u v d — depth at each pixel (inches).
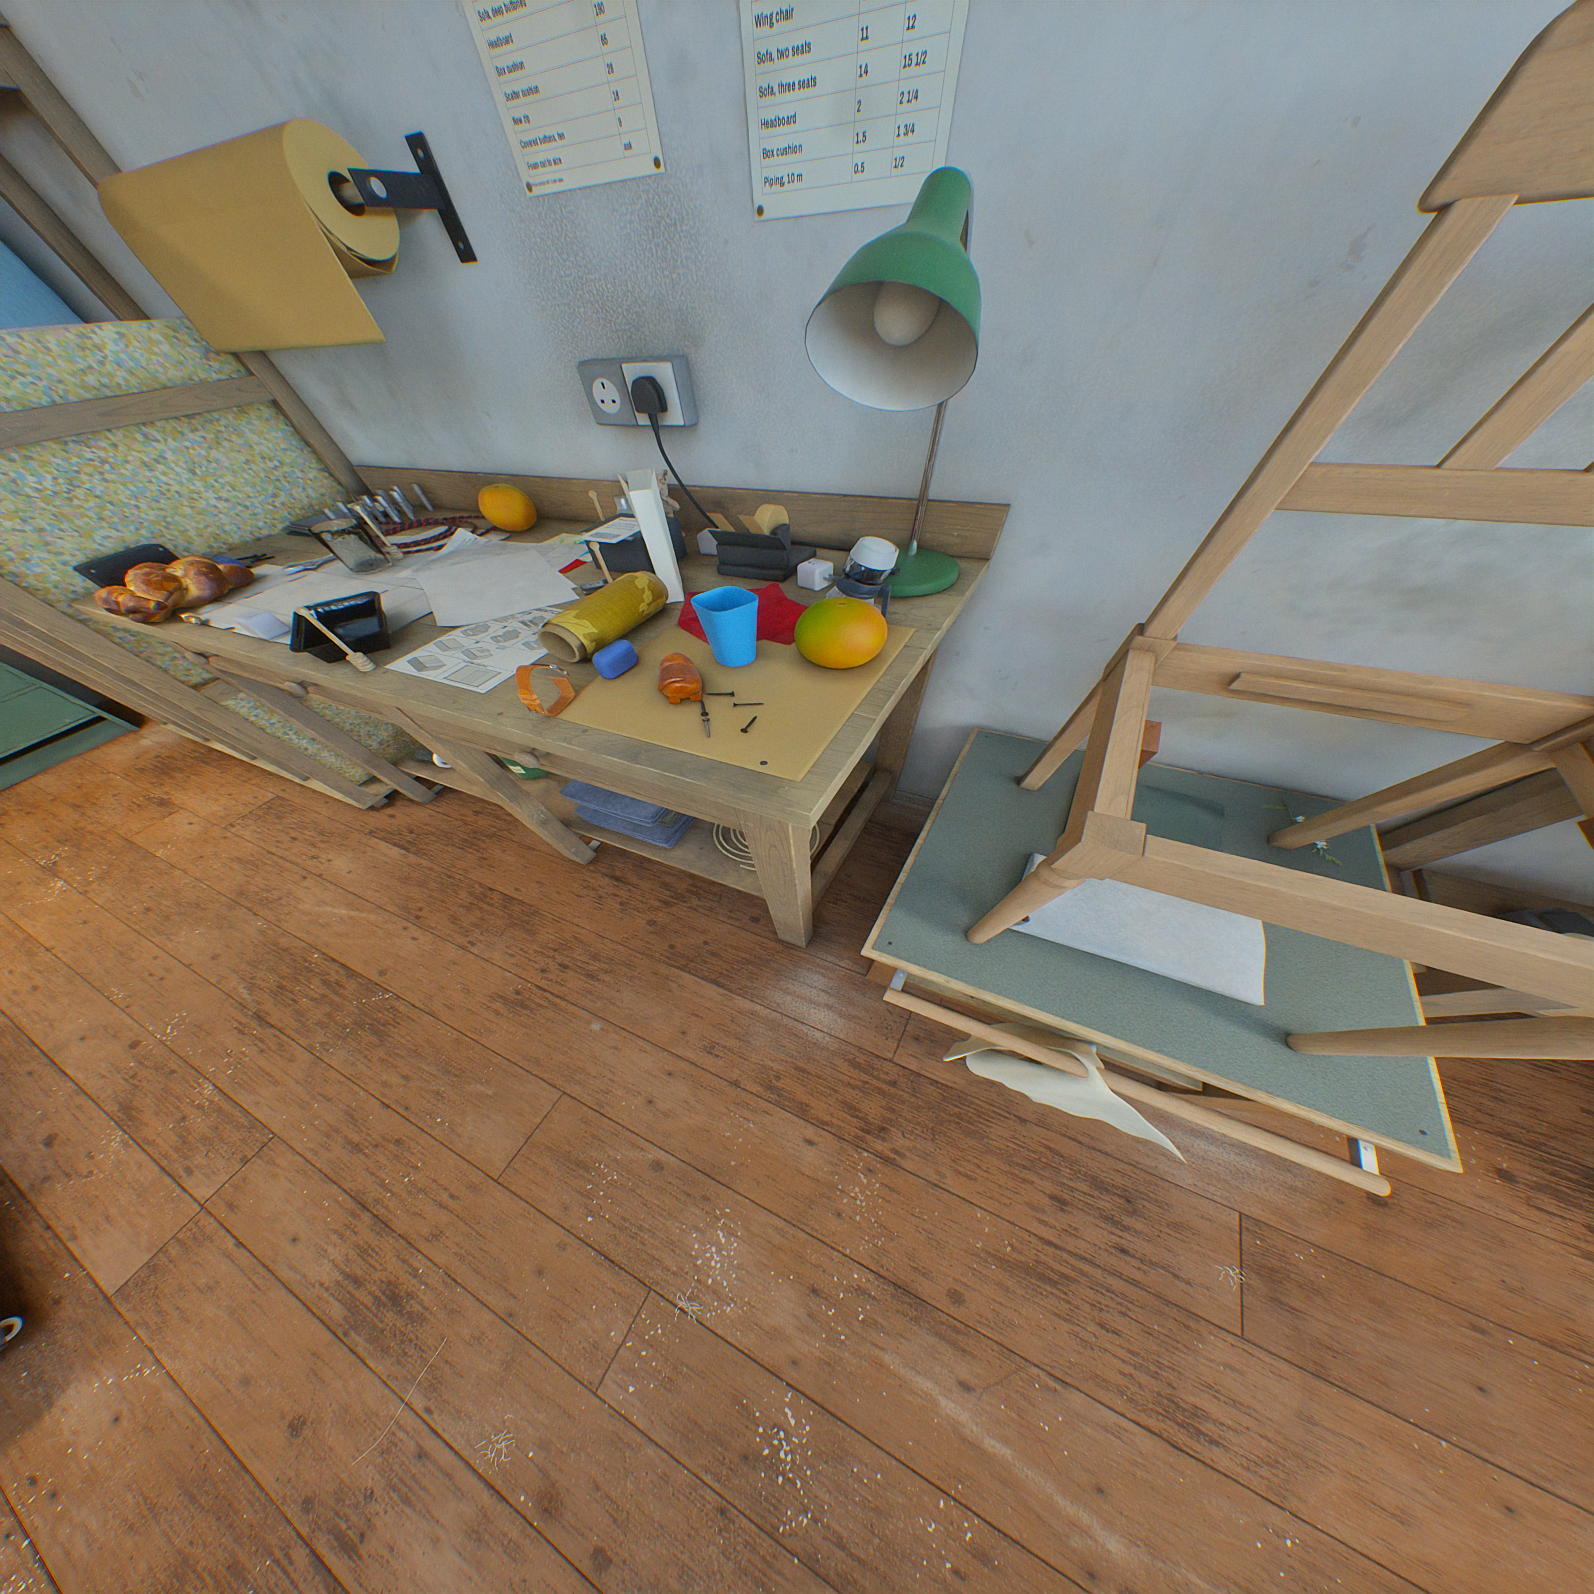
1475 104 14.12
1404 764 31.72
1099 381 22.00
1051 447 24.71
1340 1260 29.72
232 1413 28.44
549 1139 36.64
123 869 57.98
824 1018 41.26
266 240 25.34
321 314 27.69
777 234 21.96
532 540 37.87
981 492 27.68
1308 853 32.19
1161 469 23.79
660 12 18.13
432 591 32.00
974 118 17.49
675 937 47.25
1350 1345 27.45
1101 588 29.63
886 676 22.34
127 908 54.00
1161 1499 24.50
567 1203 33.99
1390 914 13.37
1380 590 24.52
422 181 24.66
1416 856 34.97
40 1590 24.83
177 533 40.03
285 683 30.98
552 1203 34.05
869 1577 23.57
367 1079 40.35
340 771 60.14
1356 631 26.43
